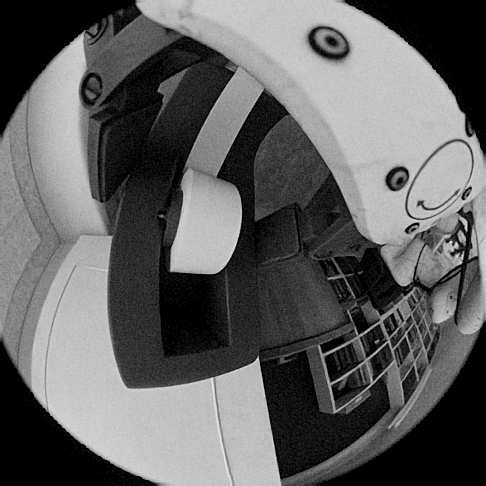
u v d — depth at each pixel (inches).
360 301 46.18
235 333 2.18
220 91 2.11
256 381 3.59
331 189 2.03
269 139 7.98
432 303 3.91
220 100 2.04
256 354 2.33
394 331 37.58
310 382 33.04
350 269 59.29
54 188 4.26
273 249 2.77
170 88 4.89
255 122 2.95
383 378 22.40
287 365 39.22
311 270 14.34
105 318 3.99
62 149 3.12
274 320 10.00
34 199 3.17
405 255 9.70
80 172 4.62
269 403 27.63
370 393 19.15
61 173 3.99
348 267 60.18
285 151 8.58
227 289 2.38
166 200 2.12
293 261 2.49
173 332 2.08
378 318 45.38
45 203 4.45
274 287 12.32
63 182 4.41
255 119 2.87
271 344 8.54
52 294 3.17
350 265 61.54
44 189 3.80
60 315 2.81
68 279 4.29
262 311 10.50
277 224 2.98
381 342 38.00
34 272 3.29
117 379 2.37
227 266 2.54
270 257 2.74
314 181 10.28
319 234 2.31
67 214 5.90
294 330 9.44
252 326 2.41
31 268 3.00
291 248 2.46
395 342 32.65
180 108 2.21
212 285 2.81
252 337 2.35
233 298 2.39
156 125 2.08
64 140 2.86
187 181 2.01
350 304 44.66
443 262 64.87
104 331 3.57
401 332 35.76
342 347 37.98
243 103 2.22
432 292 4.49
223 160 2.88
